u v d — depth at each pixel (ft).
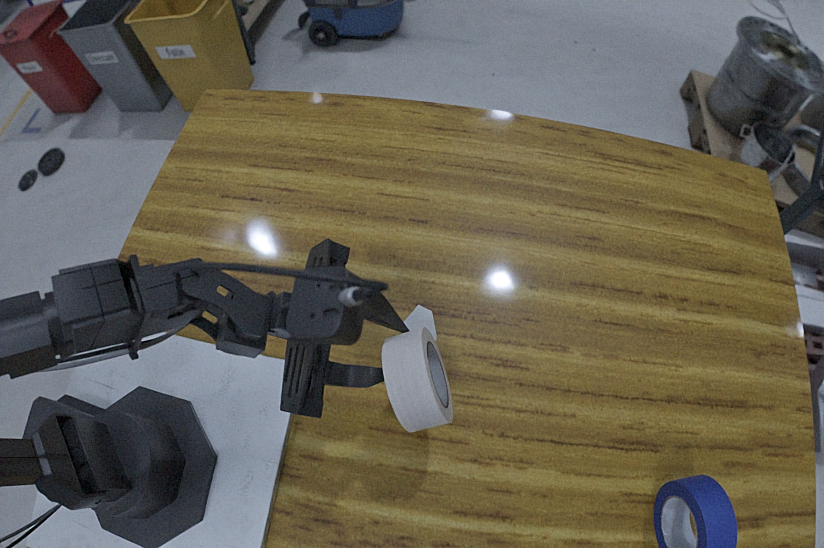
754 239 2.078
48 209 5.914
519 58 6.958
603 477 1.624
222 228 2.151
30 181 6.195
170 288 0.923
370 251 2.075
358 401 1.786
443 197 2.196
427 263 2.043
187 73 5.744
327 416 1.760
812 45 7.855
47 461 1.040
